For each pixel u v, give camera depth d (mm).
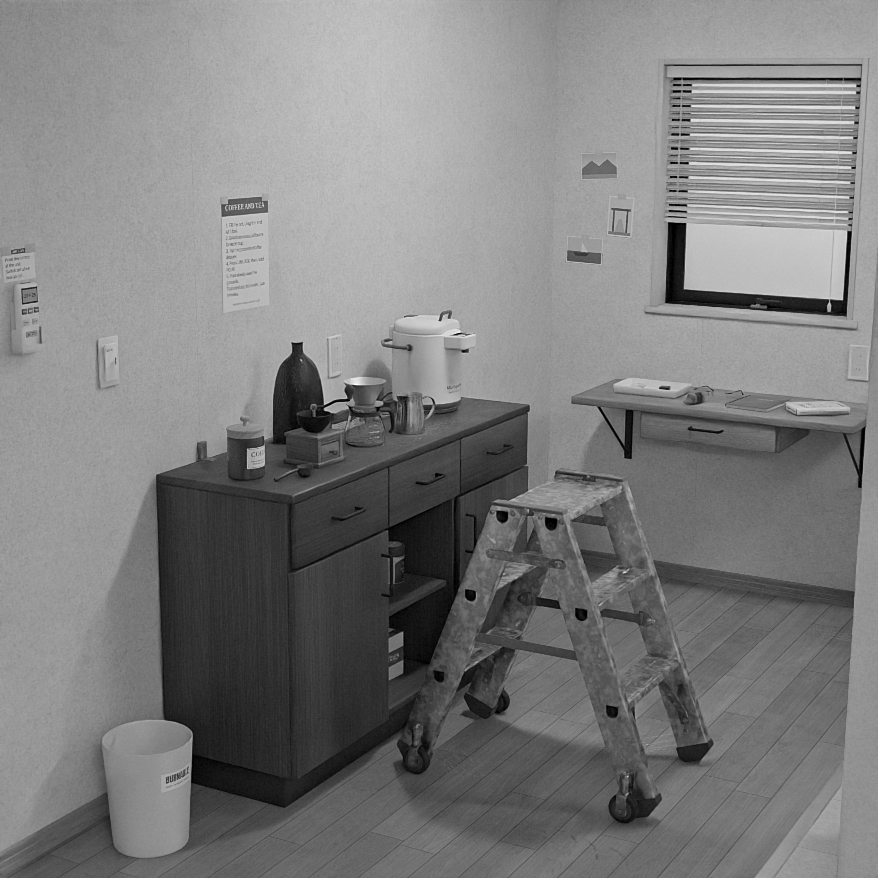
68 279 3665
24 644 3673
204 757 4146
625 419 5919
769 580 5758
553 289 5969
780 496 5683
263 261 4328
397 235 4937
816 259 5599
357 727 4203
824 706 4727
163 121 3897
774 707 4718
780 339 5573
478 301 5462
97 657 3906
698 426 5369
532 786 4177
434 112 5053
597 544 6082
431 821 3976
